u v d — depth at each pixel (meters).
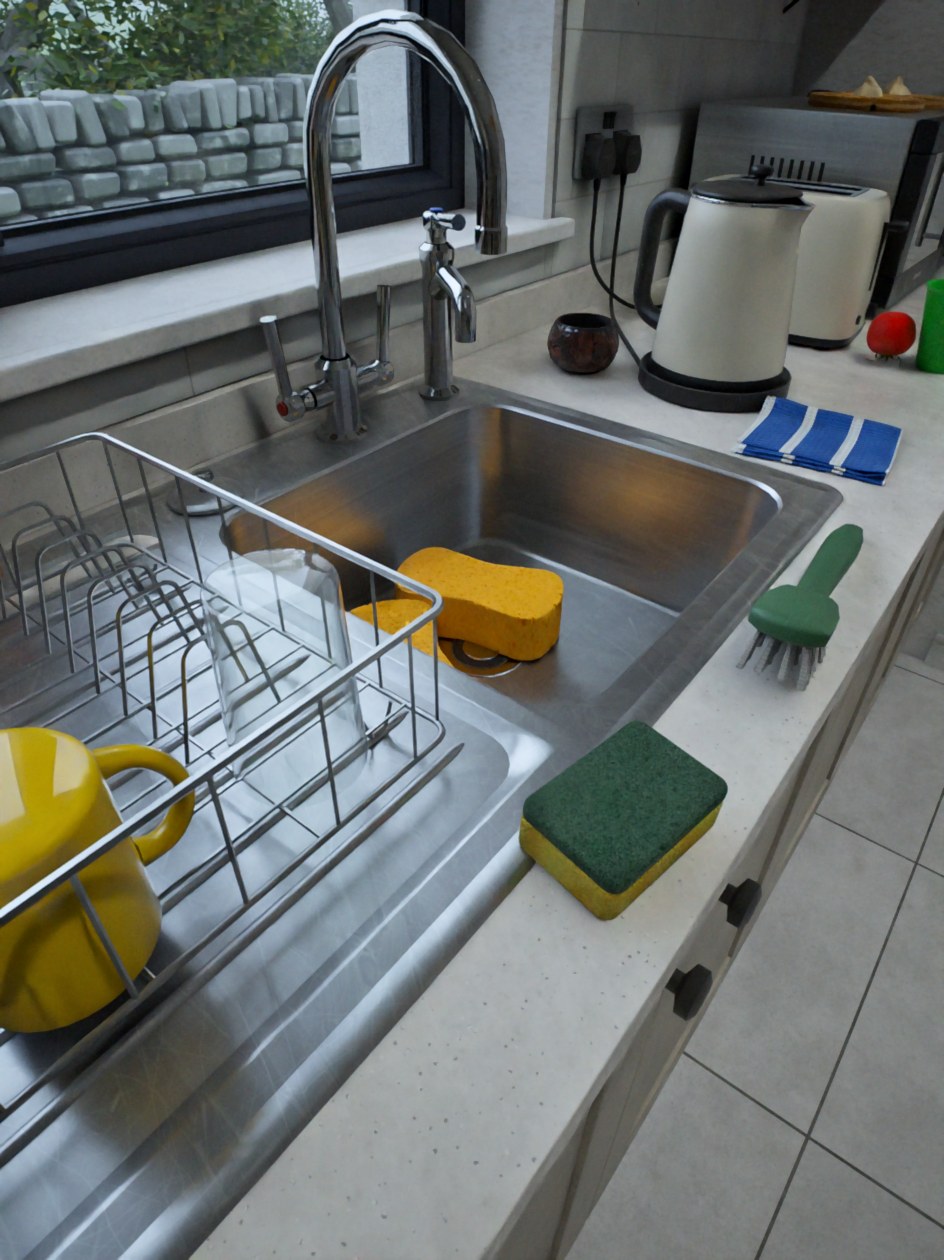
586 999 0.341
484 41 1.003
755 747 0.464
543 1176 0.304
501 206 0.573
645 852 0.365
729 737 0.471
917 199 1.106
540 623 0.763
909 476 0.760
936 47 1.381
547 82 0.979
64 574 0.450
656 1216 1.018
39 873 0.265
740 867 0.727
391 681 0.514
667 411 0.883
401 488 0.843
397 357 0.926
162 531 0.653
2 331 0.650
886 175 1.115
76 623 0.561
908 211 1.119
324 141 0.645
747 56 1.346
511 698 0.493
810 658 0.487
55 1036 0.327
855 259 0.998
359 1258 0.264
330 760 0.362
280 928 0.371
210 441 0.762
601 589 0.896
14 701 0.494
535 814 0.379
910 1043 1.201
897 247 1.150
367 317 0.879
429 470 0.870
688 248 0.837
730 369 0.864
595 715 0.482
